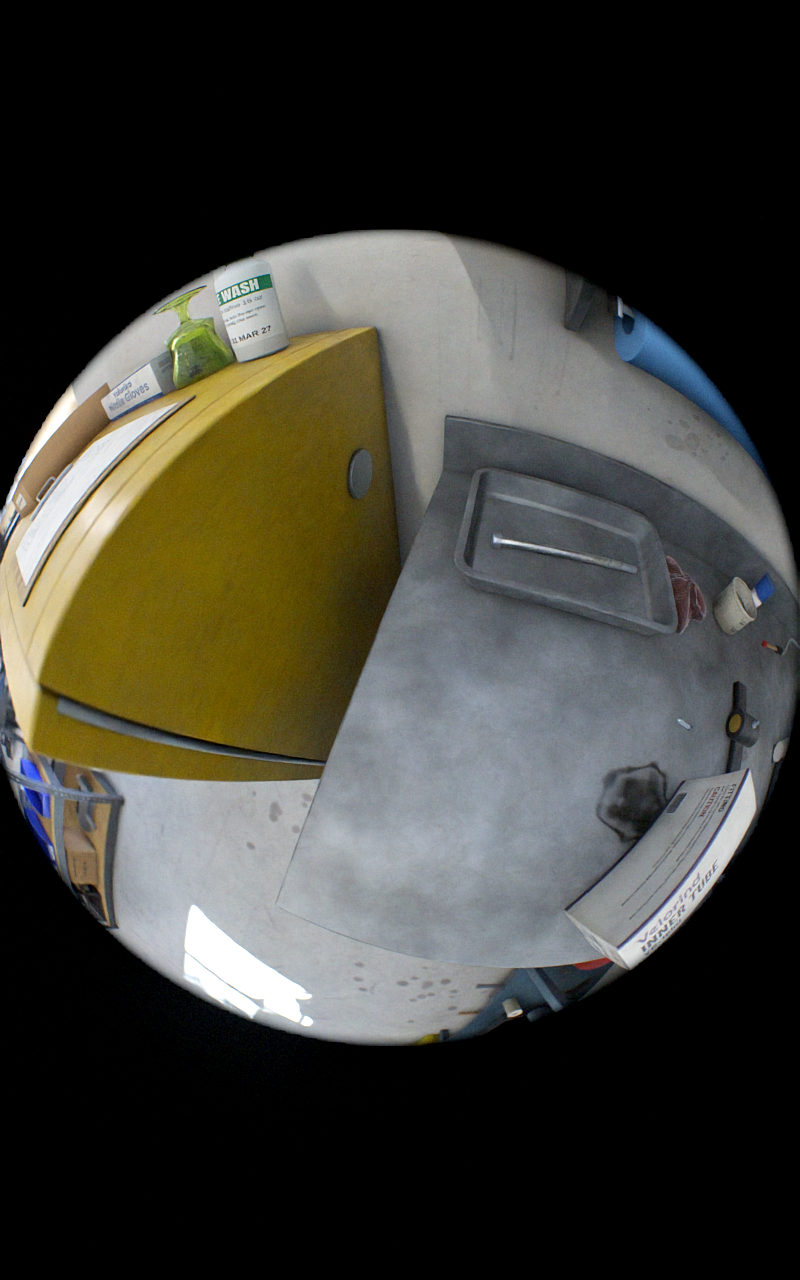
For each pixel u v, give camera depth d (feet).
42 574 0.344
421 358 0.898
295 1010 1.772
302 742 1.355
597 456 0.962
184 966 1.930
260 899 2.826
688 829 0.451
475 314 0.646
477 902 0.641
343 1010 1.865
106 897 2.184
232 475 0.559
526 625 0.988
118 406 0.783
